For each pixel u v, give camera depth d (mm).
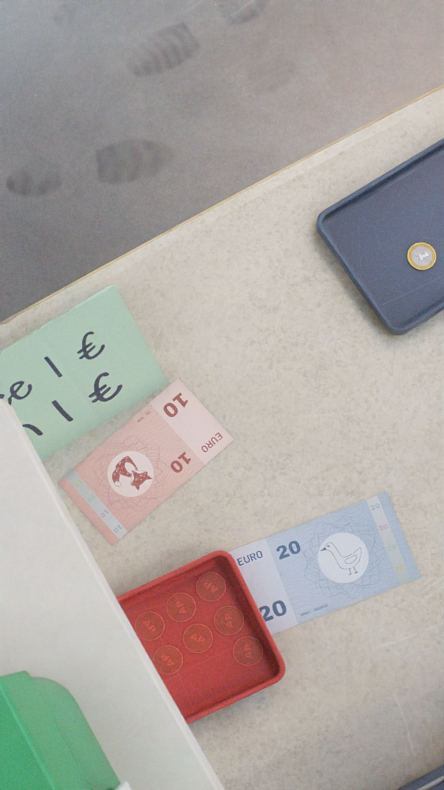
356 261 891
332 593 840
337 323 885
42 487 403
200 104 1730
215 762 817
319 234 896
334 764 814
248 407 874
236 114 1724
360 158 914
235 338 886
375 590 839
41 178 1714
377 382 874
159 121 1726
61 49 1761
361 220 898
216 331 888
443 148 907
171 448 868
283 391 875
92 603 394
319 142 1708
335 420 869
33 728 306
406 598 838
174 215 1692
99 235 1690
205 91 1734
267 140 1712
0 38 1770
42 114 1737
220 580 840
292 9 1760
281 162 1704
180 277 898
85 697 387
